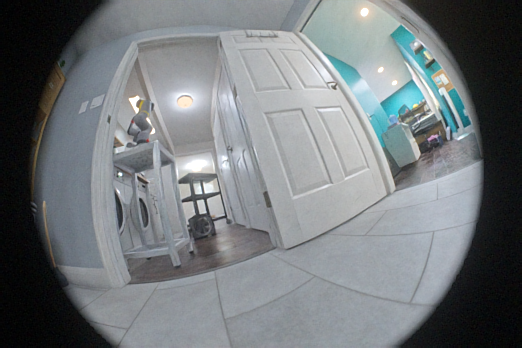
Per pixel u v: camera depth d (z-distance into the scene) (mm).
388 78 2797
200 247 1196
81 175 446
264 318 235
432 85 1035
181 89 2113
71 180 403
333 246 520
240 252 836
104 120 565
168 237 720
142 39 832
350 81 1888
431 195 386
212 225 1752
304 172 783
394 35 1223
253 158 853
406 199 558
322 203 747
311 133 866
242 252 828
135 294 340
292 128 849
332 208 747
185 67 1728
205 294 389
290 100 908
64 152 400
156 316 232
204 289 427
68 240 294
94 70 590
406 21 276
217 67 1854
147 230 1455
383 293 161
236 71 929
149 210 1773
